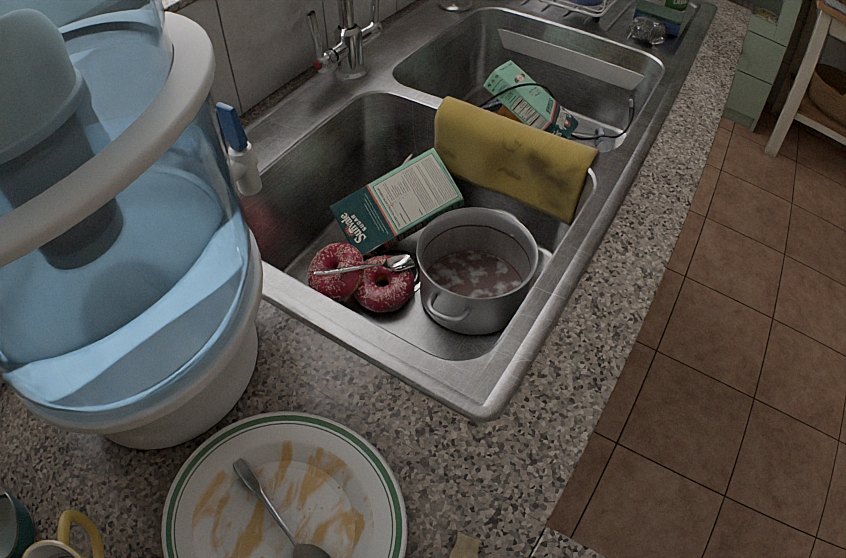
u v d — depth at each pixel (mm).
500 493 438
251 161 496
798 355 1535
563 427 475
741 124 2316
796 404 1427
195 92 279
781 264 1777
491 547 409
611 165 699
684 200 663
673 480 1309
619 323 545
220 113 457
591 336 536
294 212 779
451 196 785
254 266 455
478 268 806
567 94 1048
